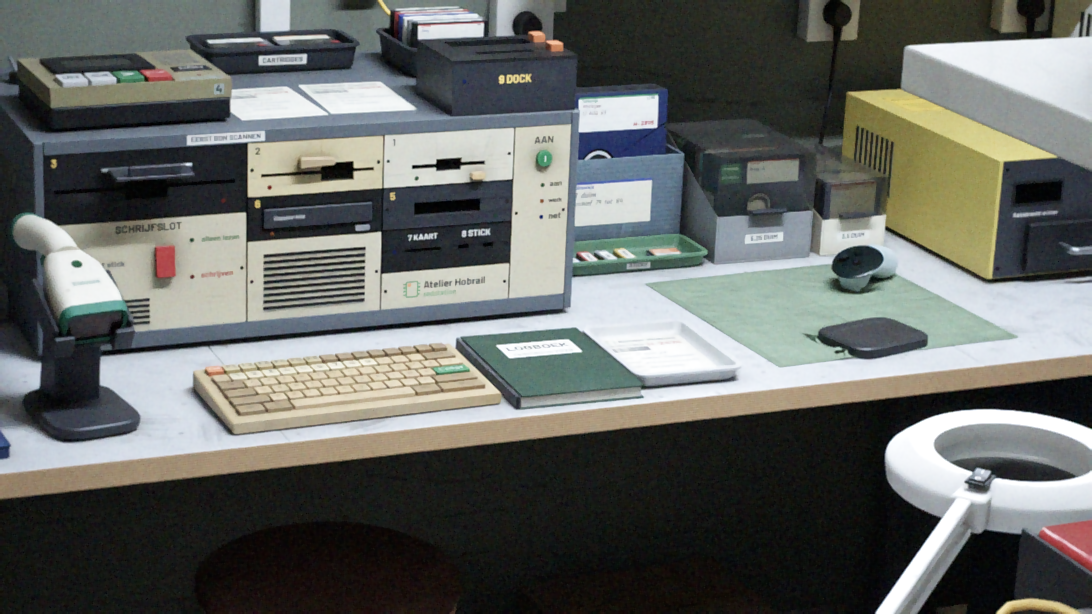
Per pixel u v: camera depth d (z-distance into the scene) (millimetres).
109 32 3090
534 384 2684
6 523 3239
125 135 2694
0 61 3046
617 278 3132
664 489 3641
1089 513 1464
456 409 2644
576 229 3214
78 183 2683
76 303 2478
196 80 2740
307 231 2810
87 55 2839
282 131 2759
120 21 3092
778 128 3528
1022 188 3145
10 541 3249
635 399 2699
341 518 3438
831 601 3832
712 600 3507
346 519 3442
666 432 3611
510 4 3255
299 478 3392
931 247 3290
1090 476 1490
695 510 3675
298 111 2833
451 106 2839
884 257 3132
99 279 2509
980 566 3606
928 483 1487
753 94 3494
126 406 2564
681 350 2850
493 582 3571
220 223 2764
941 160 3248
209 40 3050
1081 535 830
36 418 2541
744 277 3155
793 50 3498
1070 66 1000
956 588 3912
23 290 2773
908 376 2821
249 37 3084
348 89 2953
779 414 3682
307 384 2633
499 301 2937
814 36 3457
